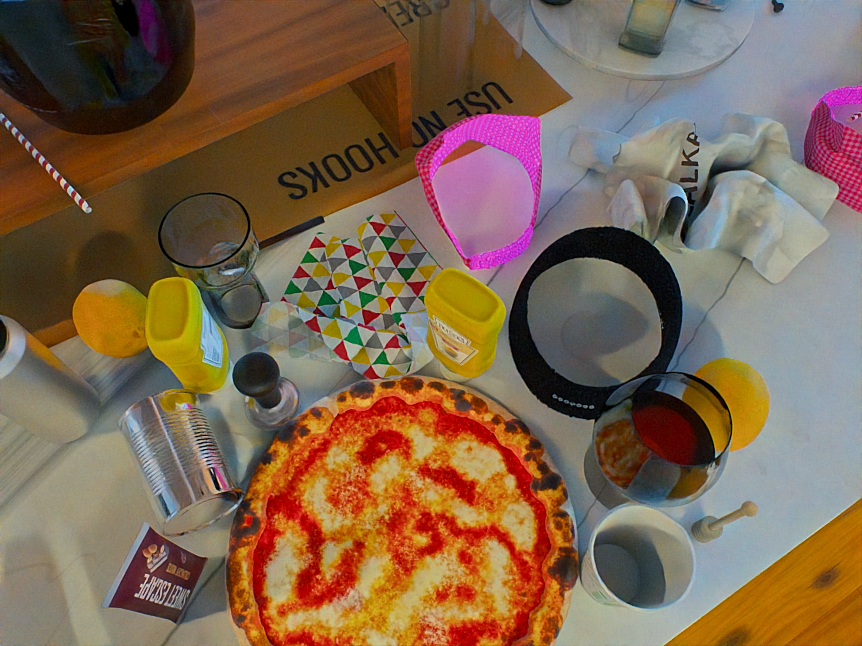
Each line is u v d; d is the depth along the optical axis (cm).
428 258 77.5
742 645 157.3
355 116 87.1
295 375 71.4
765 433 68.2
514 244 75.5
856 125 85.8
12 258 78.0
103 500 65.8
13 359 55.2
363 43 70.8
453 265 77.2
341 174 82.9
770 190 71.8
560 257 75.9
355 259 76.6
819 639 157.7
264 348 72.0
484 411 67.9
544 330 73.5
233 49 70.6
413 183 82.4
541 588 61.3
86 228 79.7
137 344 67.6
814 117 82.9
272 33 71.6
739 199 73.4
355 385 68.6
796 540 63.6
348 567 62.3
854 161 76.8
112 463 67.4
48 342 73.1
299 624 60.0
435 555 62.6
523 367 68.8
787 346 72.4
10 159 64.3
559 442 68.0
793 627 158.9
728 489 65.8
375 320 74.0
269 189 82.0
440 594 61.2
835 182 79.5
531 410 69.5
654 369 65.7
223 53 70.3
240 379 61.9
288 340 72.7
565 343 72.8
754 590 162.5
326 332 71.5
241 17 72.7
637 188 78.8
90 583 62.4
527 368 68.1
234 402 70.1
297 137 85.6
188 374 63.1
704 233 69.2
